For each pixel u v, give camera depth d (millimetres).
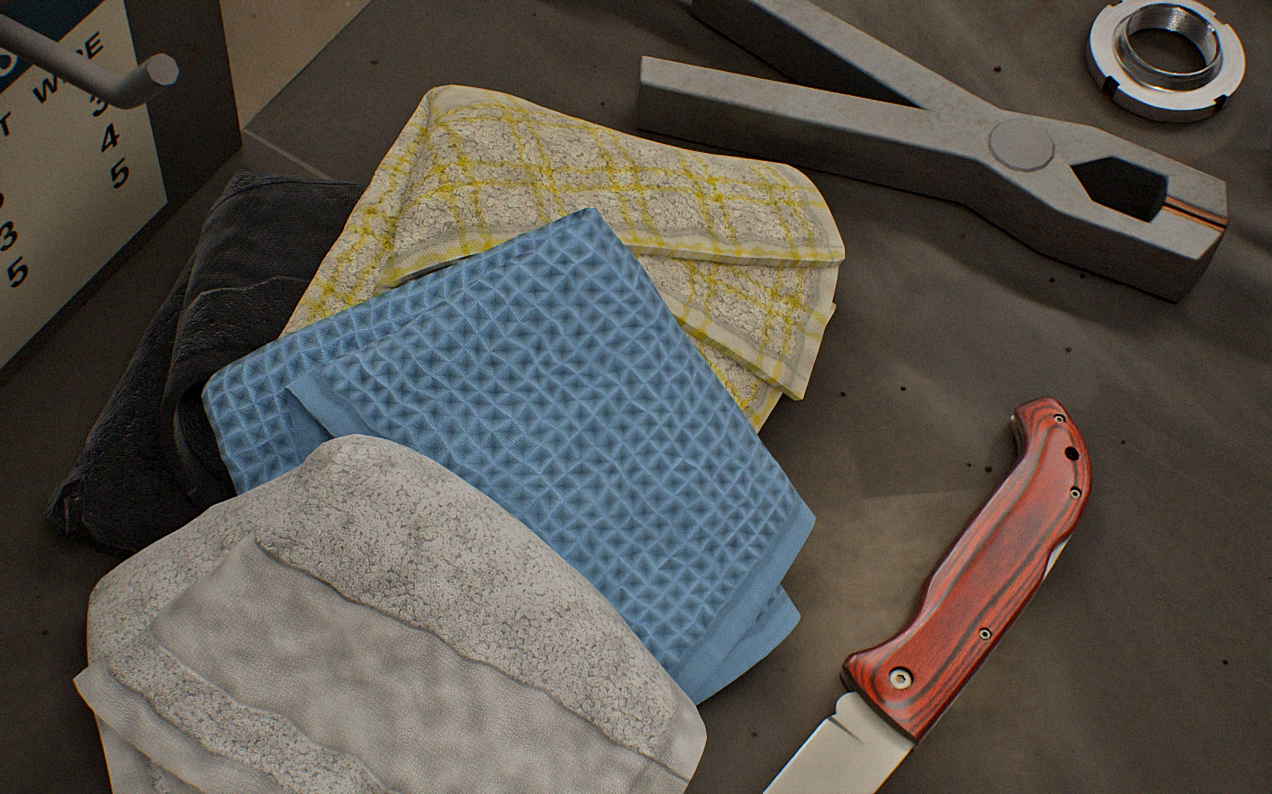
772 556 602
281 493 560
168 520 595
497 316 573
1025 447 636
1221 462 654
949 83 699
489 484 573
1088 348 674
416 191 605
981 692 603
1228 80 734
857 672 588
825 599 617
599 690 541
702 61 732
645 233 625
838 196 703
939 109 692
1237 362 676
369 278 606
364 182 692
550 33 735
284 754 536
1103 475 648
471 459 572
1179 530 639
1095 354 674
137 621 566
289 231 628
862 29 746
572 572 557
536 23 737
